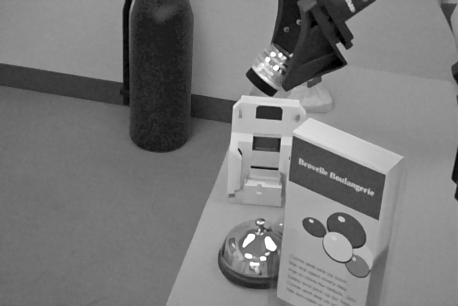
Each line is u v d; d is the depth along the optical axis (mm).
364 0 1399
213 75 3181
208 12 3079
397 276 1308
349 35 1409
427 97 1609
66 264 2739
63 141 3134
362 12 2986
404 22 2976
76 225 2856
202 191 2991
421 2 2937
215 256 1319
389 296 1280
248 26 3077
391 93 1613
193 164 3082
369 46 3034
